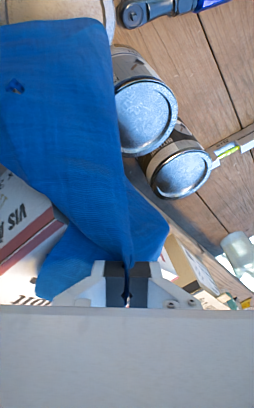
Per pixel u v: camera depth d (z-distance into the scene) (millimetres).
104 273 117
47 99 153
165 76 442
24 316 77
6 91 153
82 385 57
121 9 331
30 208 148
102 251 152
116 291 117
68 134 143
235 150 572
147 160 456
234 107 535
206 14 389
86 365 61
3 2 224
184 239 333
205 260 399
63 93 159
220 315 78
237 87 499
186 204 728
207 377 58
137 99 330
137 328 73
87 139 144
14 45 196
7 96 148
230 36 423
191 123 530
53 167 132
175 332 71
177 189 483
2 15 229
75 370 60
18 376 58
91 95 163
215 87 485
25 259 147
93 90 166
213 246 973
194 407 52
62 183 130
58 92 158
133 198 181
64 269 145
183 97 481
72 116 150
